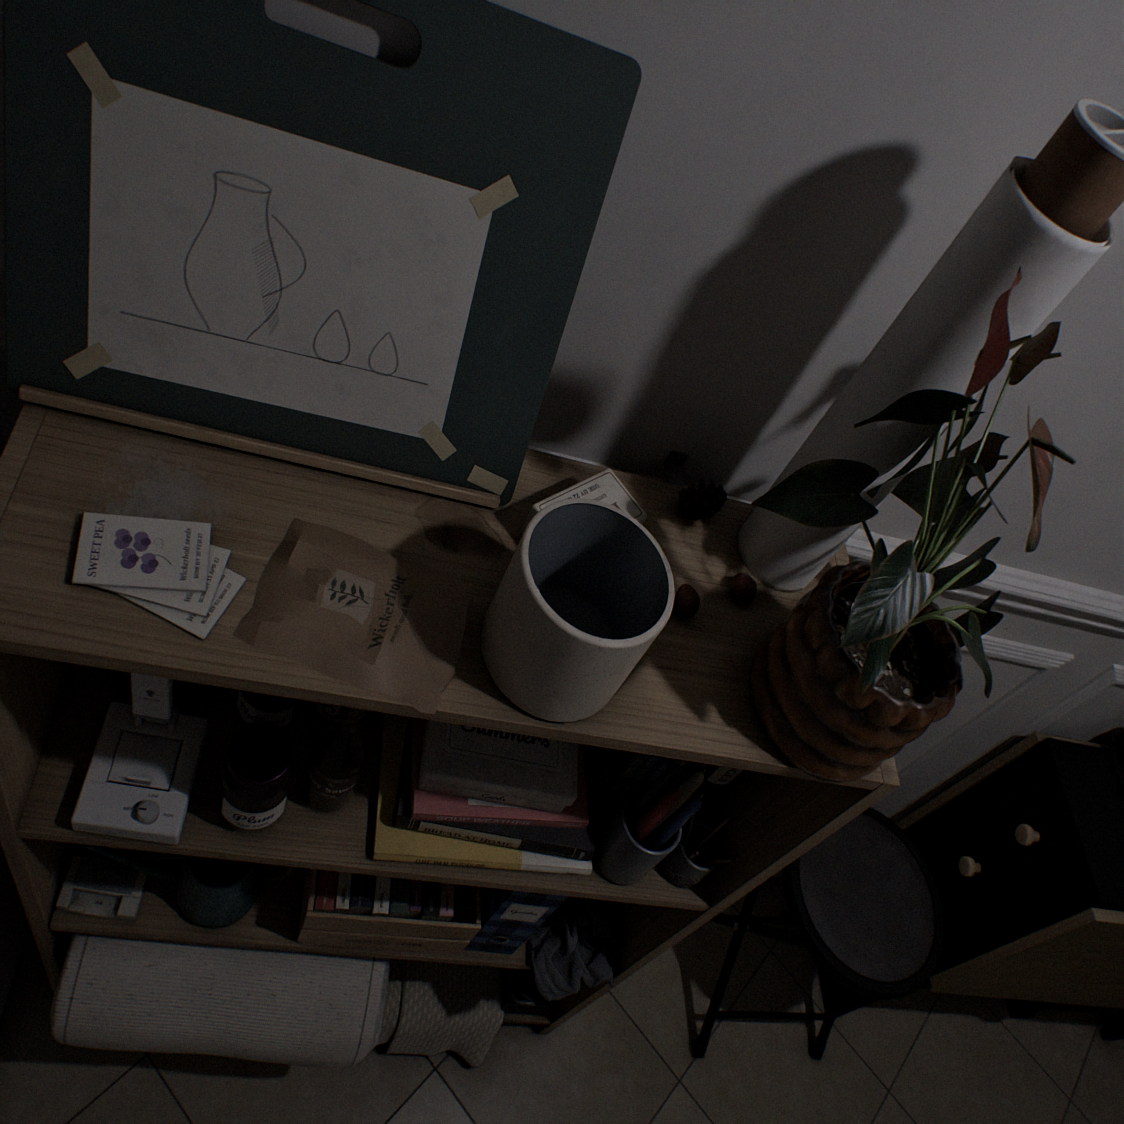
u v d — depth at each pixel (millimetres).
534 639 707
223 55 654
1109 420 995
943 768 1657
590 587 835
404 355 790
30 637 667
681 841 1109
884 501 1091
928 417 718
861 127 739
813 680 780
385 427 824
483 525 868
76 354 754
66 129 667
